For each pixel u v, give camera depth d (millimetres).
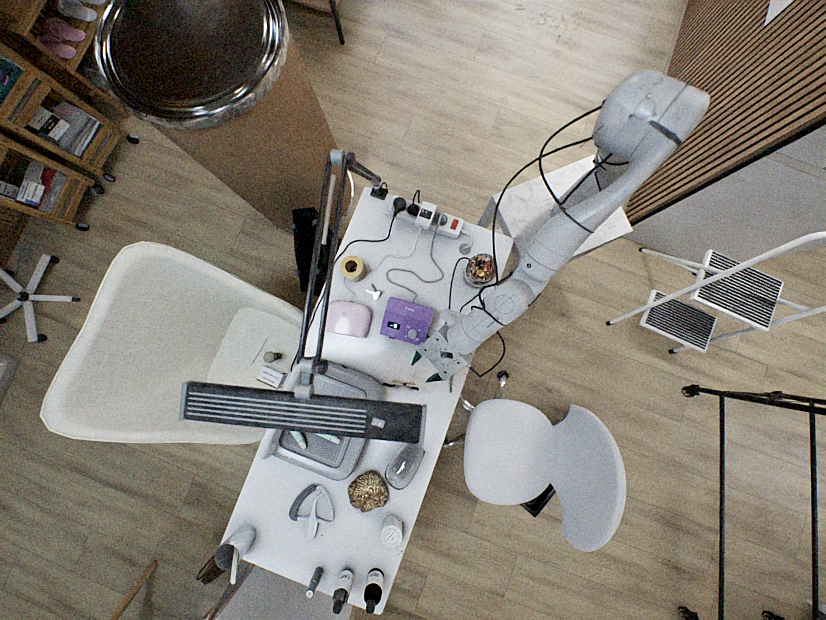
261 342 1125
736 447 1552
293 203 1289
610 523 838
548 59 1771
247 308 1149
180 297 928
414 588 1490
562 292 1634
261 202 1250
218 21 795
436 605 1482
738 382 1585
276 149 980
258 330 1133
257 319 1142
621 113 343
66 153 1455
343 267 811
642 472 1542
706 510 1522
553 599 1483
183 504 1530
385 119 1734
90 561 1503
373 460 822
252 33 791
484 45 1780
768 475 1538
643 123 335
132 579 1494
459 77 1760
